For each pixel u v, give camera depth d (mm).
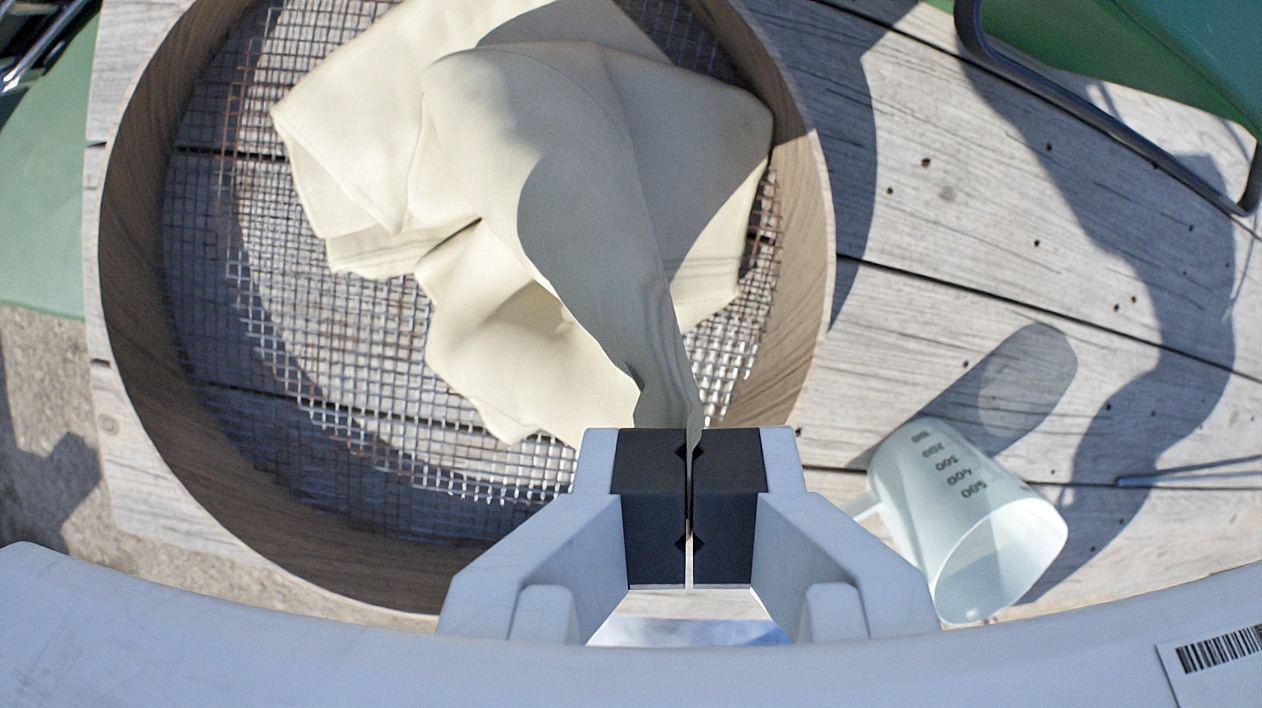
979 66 372
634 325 116
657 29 330
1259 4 163
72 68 863
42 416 1101
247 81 299
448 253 326
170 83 257
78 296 1033
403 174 310
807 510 80
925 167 381
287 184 325
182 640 50
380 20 282
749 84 331
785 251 369
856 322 414
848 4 339
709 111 322
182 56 250
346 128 296
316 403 379
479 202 184
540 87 205
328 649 52
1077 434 494
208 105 298
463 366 285
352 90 291
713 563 91
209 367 353
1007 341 442
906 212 392
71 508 1197
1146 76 255
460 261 319
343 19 298
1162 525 585
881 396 439
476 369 271
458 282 318
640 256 129
